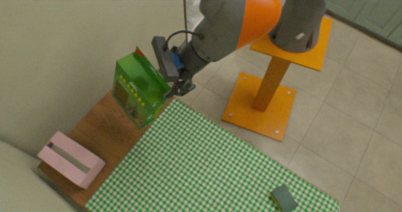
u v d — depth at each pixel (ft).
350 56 6.957
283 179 3.183
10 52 3.025
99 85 4.835
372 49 7.065
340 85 6.570
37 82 3.613
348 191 5.467
